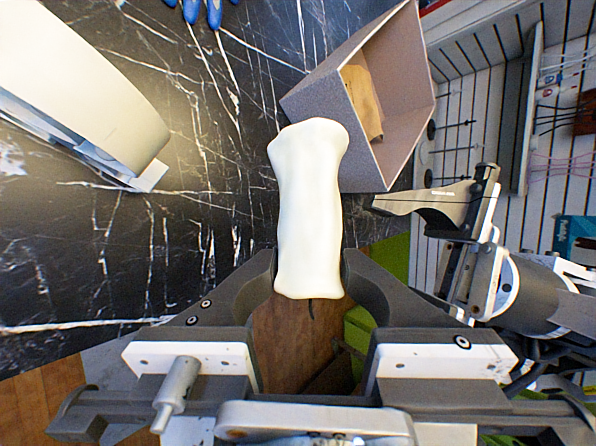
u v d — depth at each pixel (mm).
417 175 1500
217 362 73
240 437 59
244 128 390
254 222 420
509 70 1335
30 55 92
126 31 275
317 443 55
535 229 1315
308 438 55
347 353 1814
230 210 386
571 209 1204
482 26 1027
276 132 435
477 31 1079
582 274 158
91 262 272
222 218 377
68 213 255
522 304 138
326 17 497
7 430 746
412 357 68
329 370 1669
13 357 237
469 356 67
